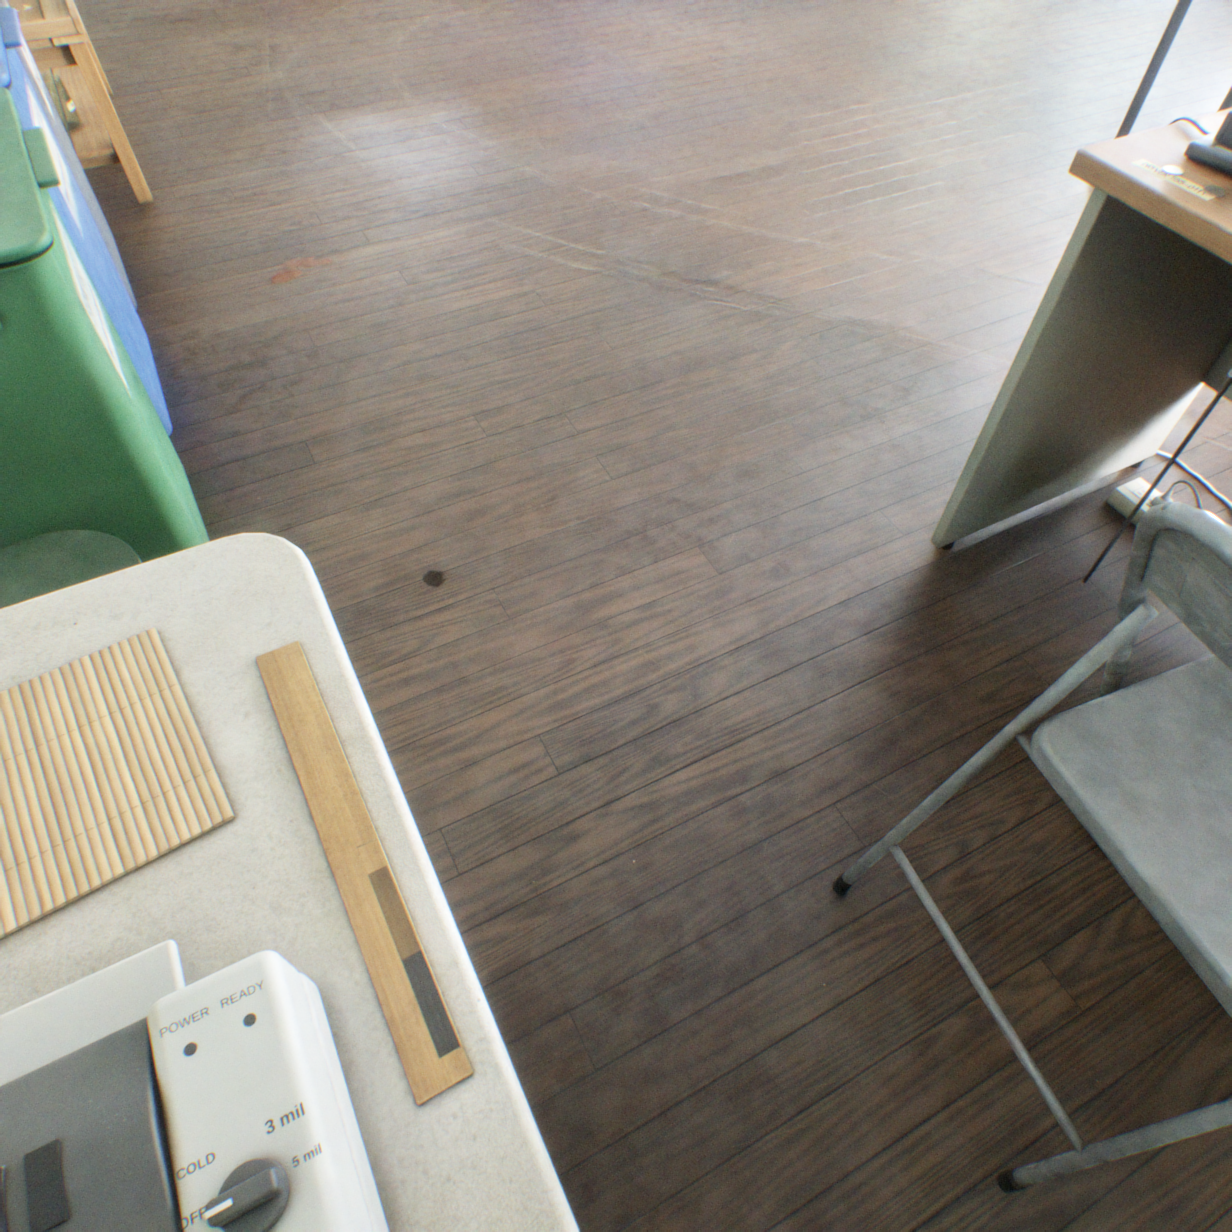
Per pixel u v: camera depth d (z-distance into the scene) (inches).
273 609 23.20
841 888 47.70
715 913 47.45
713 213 96.25
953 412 75.24
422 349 79.19
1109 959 46.41
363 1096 16.08
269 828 19.32
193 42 123.96
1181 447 37.07
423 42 125.94
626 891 48.10
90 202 74.99
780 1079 42.43
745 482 69.08
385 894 18.36
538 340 80.48
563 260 89.36
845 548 64.82
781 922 47.23
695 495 68.01
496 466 69.58
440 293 85.01
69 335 41.56
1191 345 59.21
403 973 17.36
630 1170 39.92
